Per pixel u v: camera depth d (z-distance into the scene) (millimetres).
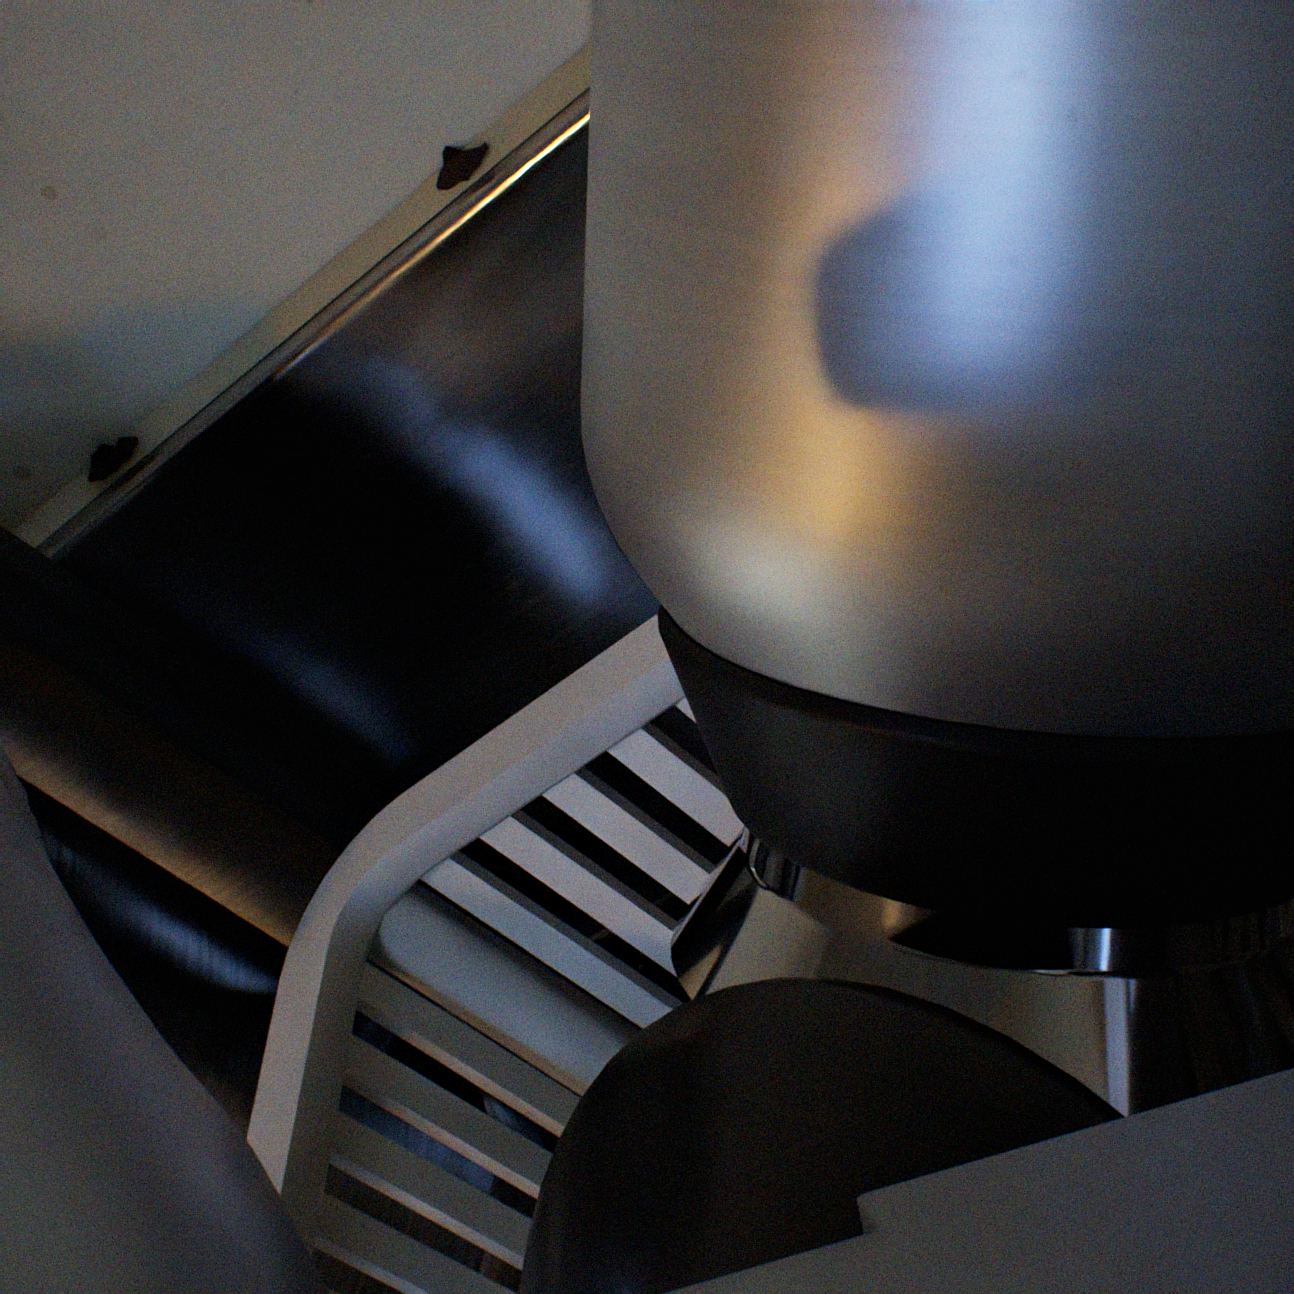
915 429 248
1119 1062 282
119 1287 55
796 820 289
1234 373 241
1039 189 237
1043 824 270
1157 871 275
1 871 72
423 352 454
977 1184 83
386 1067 442
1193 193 236
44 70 432
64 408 489
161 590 507
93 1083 63
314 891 577
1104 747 264
